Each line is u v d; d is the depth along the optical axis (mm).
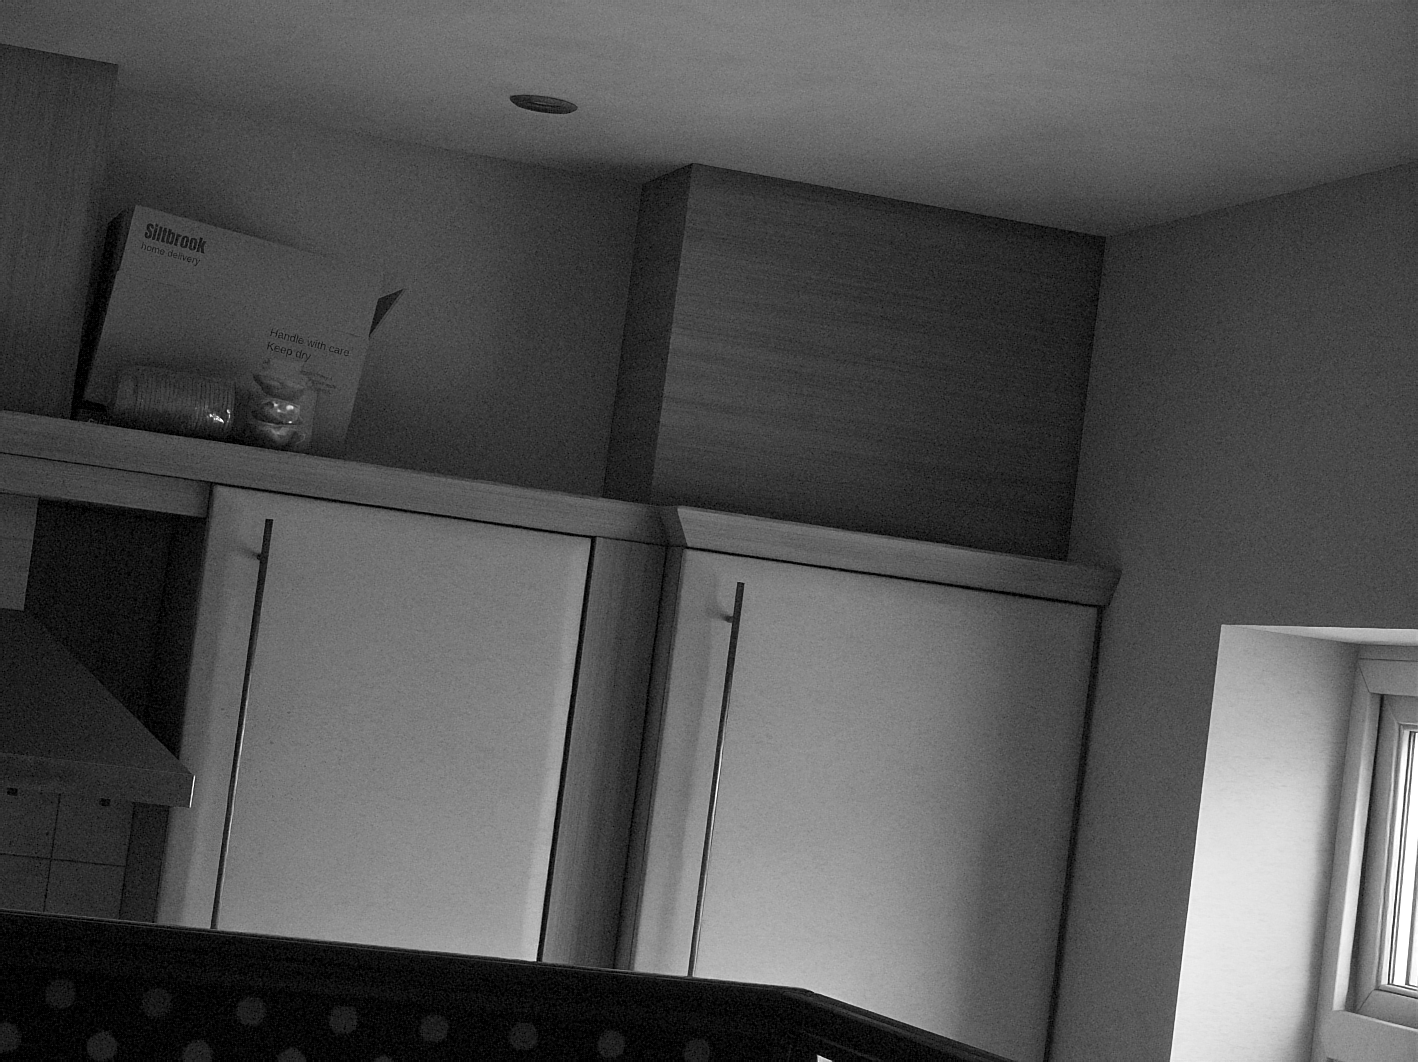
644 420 4410
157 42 3986
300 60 3984
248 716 4087
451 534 4170
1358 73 3319
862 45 3485
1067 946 4338
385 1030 1305
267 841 4092
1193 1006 4017
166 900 4056
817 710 4230
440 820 4159
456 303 4504
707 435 4359
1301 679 4068
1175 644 4152
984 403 4480
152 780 3882
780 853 4212
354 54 3901
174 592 4277
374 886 4132
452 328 4502
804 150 4162
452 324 4502
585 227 4562
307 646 4111
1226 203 4158
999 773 4305
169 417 4065
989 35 3359
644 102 3972
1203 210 4231
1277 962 4052
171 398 4063
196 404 4074
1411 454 3647
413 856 4148
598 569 4227
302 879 4104
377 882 4133
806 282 4405
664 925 4163
